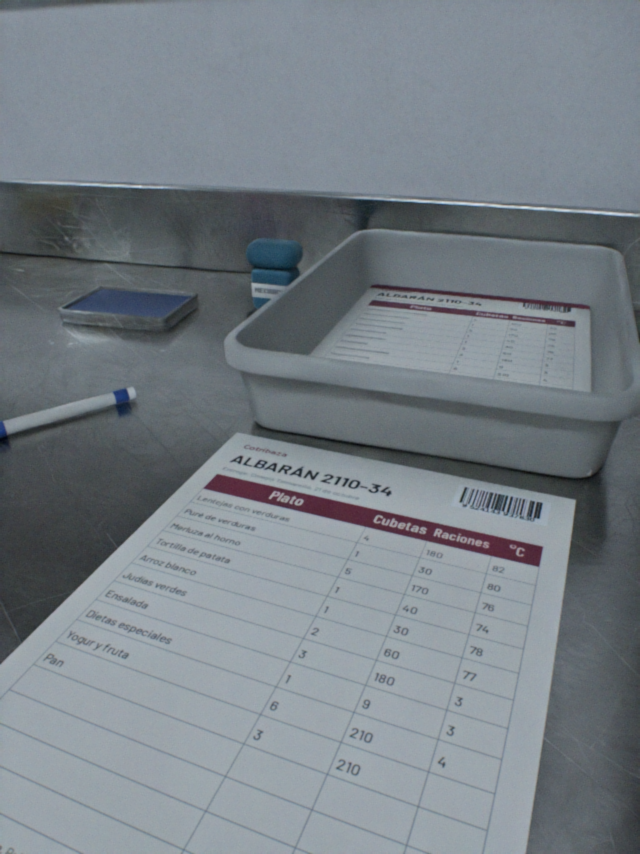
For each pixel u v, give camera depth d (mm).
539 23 597
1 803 222
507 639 284
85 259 814
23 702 258
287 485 386
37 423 446
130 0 703
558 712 253
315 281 554
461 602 304
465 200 647
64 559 333
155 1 695
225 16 681
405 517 359
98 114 776
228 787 228
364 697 260
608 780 228
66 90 775
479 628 290
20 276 757
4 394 495
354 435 421
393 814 219
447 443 401
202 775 232
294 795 225
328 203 684
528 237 636
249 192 706
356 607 302
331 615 298
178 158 771
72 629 291
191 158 765
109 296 654
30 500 377
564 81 612
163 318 592
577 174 645
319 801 223
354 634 288
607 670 270
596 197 649
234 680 267
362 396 402
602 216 606
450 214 650
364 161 705
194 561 330
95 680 267
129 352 560
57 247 818
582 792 225
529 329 577
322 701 258
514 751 238
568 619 295
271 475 396
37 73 776
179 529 352
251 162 745
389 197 663
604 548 336
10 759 237
